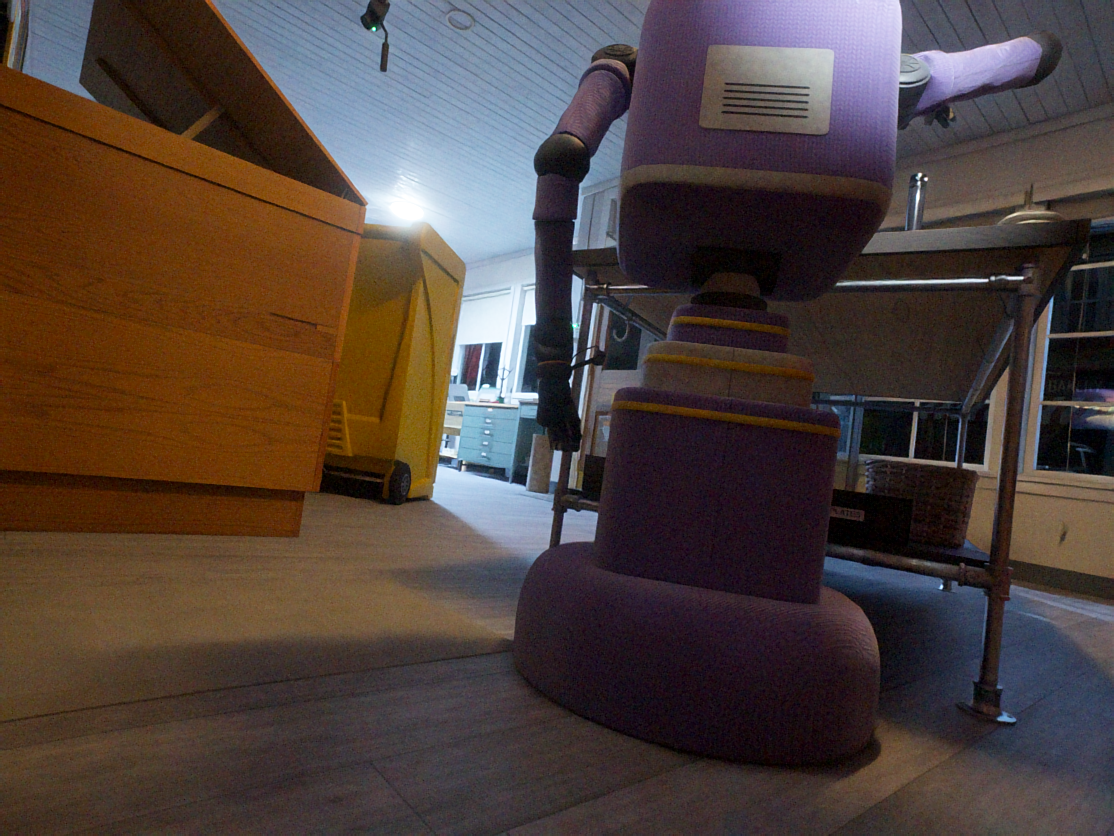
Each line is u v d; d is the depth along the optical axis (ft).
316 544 5.618
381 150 17.852
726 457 2.920
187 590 3.558
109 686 2.286
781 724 2.486
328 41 13.066
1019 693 4.065
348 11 12.029
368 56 13.391
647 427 2.993
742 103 3.111
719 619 2.583
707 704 2.497
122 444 4.842
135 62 6.506
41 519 4.574
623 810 2.016
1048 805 2.529
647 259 3.679
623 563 2.963
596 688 2.669
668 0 3.355
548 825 1.876
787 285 3.676
